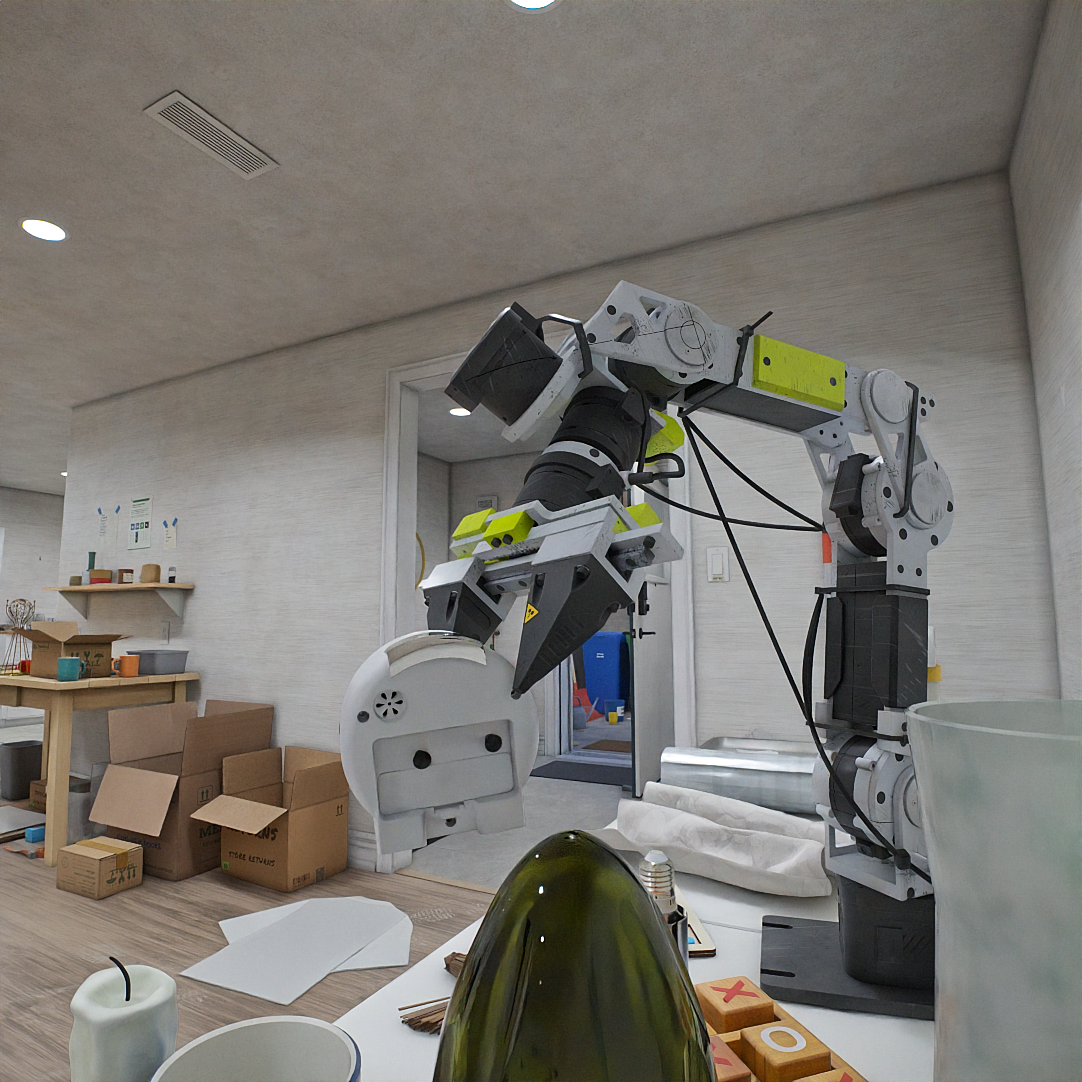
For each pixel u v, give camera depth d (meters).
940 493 0.525
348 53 1.554
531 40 1.524
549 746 5.079
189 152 1.883
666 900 0.476
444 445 5.187
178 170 1.959
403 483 2.906
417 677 0.330
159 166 1.938
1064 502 1.634
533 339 0.429
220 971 1.889
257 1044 0.297
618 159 1.942
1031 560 1.831
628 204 2.160
